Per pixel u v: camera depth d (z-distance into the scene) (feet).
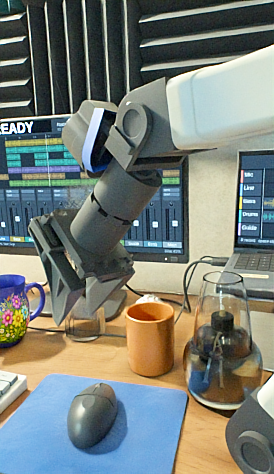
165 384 1.855
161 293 3.074
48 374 1.981
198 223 2.999
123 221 1.255
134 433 1.517
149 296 2.738
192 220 3.009
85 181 2.662
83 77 2.983
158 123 0.994
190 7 2.656
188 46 2.644
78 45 2.920
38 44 2.994
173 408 1.658
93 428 1.448
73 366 2.048
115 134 1.061
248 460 0.946
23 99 3.169
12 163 2.815
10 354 2.201
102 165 1.272
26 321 2.306
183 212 2.491
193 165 2.919
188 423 1.580
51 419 1.619
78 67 2.946
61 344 2.296
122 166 1.085
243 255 2.448
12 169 2.826
